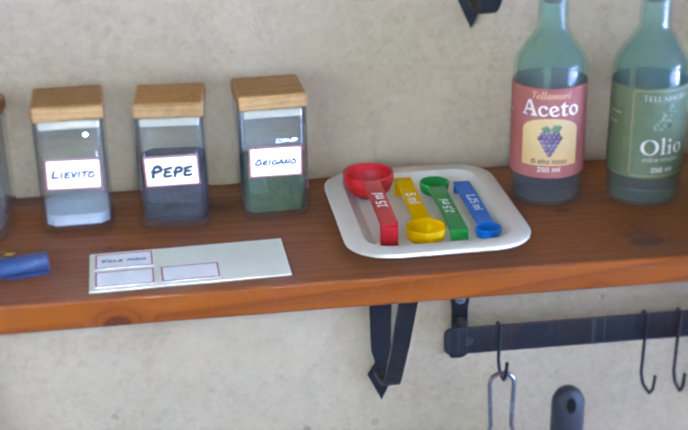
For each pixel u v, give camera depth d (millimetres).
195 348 1151
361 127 1093
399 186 1031
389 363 1078
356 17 1056
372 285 924
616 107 1013
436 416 1212
